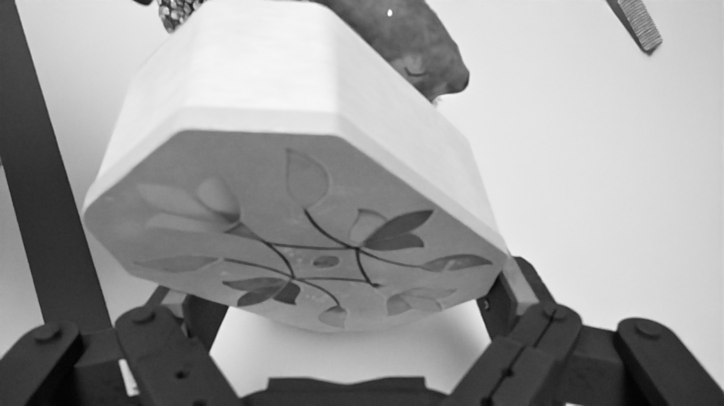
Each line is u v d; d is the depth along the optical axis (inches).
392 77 4.62
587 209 10.90
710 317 10.38
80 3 11.30
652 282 10.50
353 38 4.28
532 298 4.86
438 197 4.08
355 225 4.17
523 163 11.10
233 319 9.43
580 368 4.38
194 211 3.81
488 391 3.39
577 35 12.40
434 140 4.73
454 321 9.83
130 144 3.70
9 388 3.71
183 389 3.42
